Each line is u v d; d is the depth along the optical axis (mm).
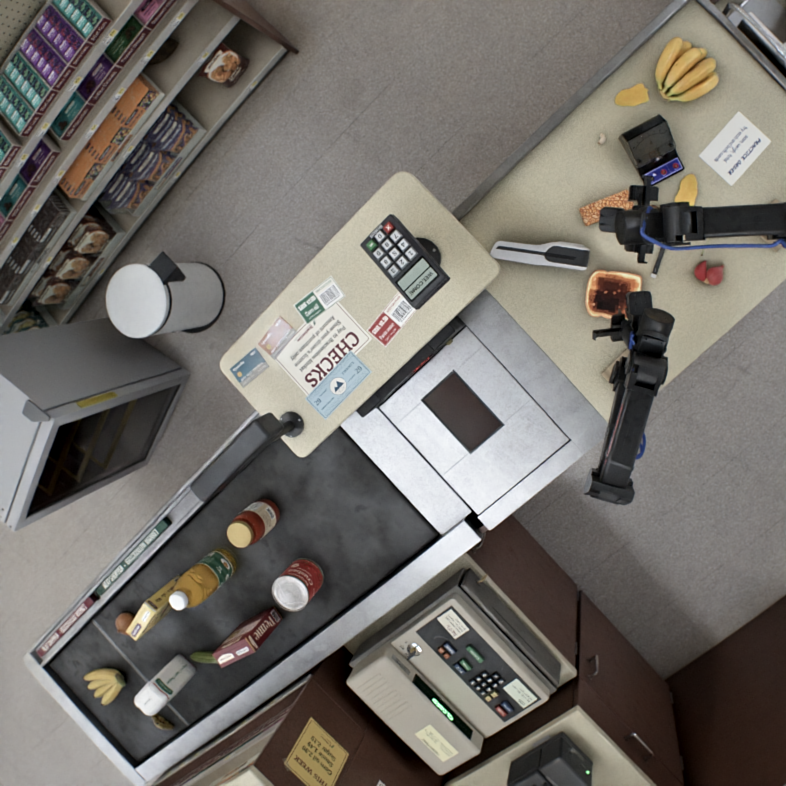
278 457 1859
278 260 2672
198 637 2049
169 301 2371
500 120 2365
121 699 2195
